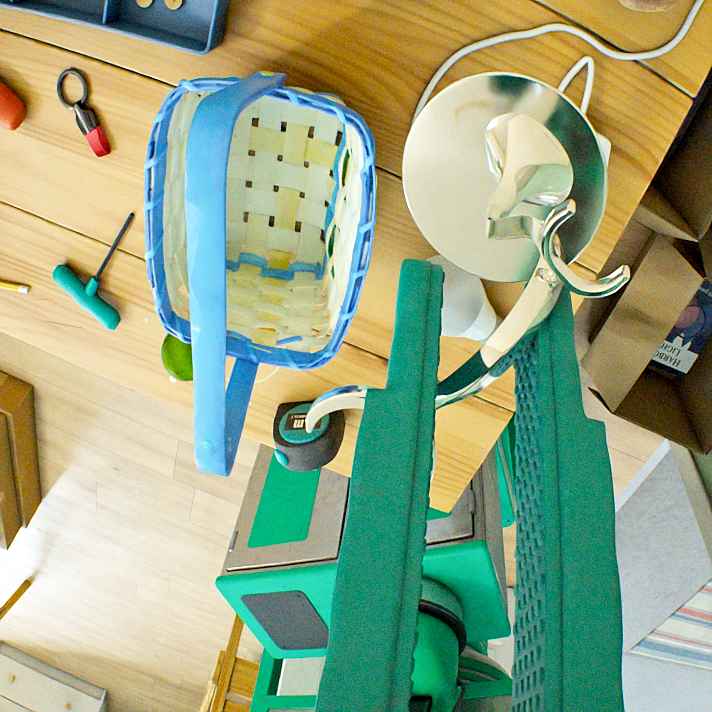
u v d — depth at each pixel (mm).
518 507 133
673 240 1111
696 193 974
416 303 140
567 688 90
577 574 101
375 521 108
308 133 450
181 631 2470
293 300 475
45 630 2771
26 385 1702
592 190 211
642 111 403
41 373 1681
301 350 438
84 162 482
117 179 489
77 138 470
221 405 306
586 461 115
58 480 1972
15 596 2385
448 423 598
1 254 547
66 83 442
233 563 790
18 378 1709
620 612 98
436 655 632
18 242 537
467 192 232
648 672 2273
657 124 407
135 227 514
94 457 1864
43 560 2328
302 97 328
